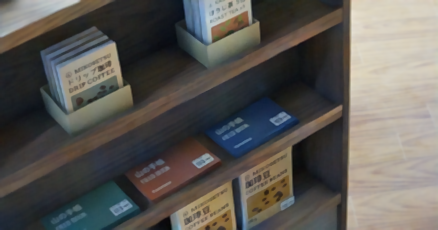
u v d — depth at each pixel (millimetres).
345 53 1529
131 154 1515
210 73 1348
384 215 1932
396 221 1914
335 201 1763
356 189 2004
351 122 2188
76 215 1438
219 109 1596
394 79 2309
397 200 1964
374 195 1983
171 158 1529
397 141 2118
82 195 1492
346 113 1624
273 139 1545
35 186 1414
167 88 1350
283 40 1413
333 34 1525
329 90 1621
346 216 1815
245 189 1646
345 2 1457
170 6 1397
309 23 1432
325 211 1758
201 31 1367
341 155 1692
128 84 1292
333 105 1604
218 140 1556
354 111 2221
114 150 1485
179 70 1383
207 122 1594
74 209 1449
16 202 1405
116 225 1429
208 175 1488
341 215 1803
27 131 1297
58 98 1273
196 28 1367
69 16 1123
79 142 1252
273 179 1681
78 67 1224
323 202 1744
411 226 1898
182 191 1463
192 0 1336
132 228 1420
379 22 2524
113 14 1334
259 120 1589
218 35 1363
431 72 2320
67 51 1239
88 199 1466
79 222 1425
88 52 1228
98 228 1411
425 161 2055
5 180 1201
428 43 2425
